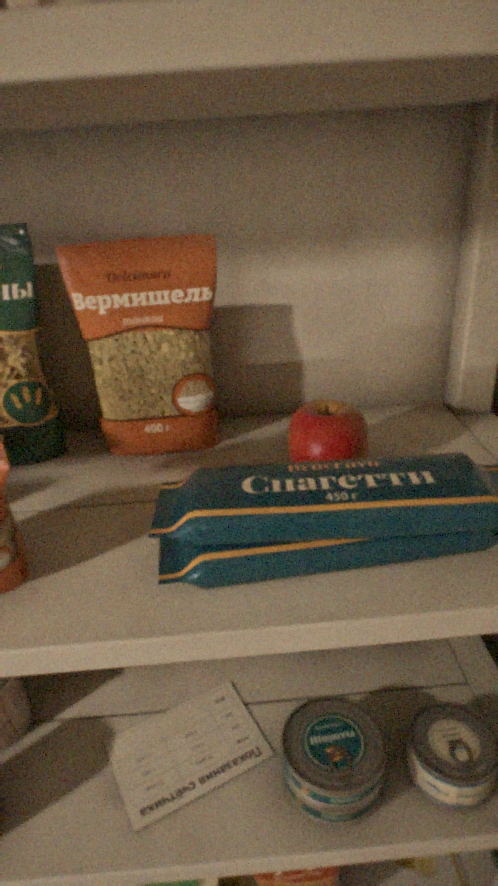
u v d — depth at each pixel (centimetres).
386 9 20.7
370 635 35.9
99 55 20.9
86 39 20.6
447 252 56.8
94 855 49.3
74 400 61.9
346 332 60.1
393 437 57.0
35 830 51.4
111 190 52.3
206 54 21.1
